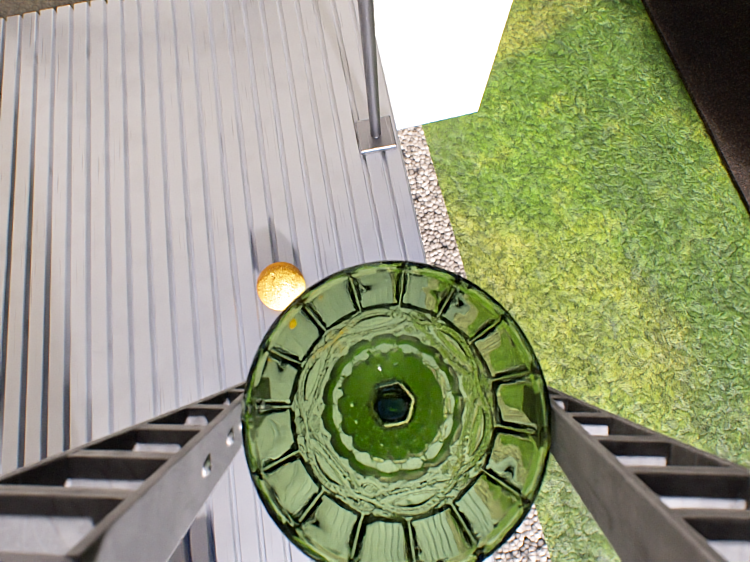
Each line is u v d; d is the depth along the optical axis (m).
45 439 0.594
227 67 0.734
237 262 0.641
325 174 0.685
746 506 0.079
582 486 0.095
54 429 0.590
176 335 0.628
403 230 0.641
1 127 0.725
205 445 0.095
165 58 0.745
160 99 0.728
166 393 0.595
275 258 0.652
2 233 0.673
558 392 0.124
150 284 0.644
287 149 0.686
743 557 0.066
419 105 1.540
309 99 0.709
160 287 0.636
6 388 0.608
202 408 0.112
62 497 0.071
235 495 0.568
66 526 0.072
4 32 0.787
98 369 0.609
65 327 0.629
